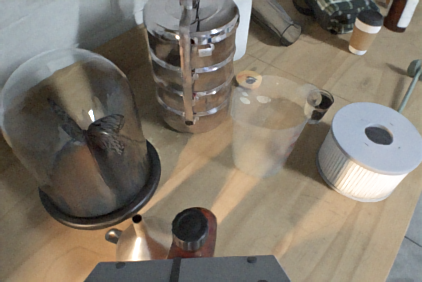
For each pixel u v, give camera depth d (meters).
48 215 0.481
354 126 0.502
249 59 0.760
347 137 0.486
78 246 0.453
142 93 0.665
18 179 0.518
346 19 0.813
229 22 0.439
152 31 0.436
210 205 0.505
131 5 0.633
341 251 0.468
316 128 0.624
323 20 0.806
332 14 0.791
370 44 0.764
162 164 0.551
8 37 0.456
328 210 0.510
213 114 0.561
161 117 0.624
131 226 0.452
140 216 0.384
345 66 0.760
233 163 0.560
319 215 0.504
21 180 0.517
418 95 0.707
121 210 0.479
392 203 0.524
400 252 1.359
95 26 0.589
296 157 0.576
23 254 0.438
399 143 0.484
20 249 0.442
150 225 0.426
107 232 0.468
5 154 0.540
